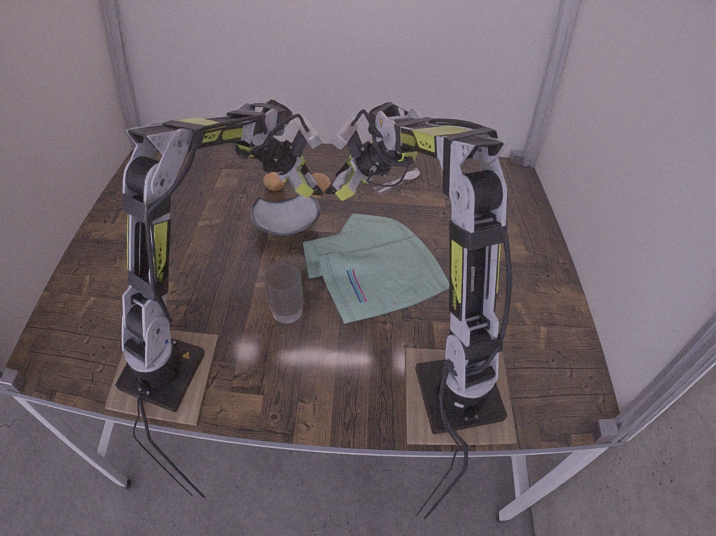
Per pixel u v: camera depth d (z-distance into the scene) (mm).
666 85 656
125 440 1418
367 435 762
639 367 743
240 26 1112
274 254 1055
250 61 1194
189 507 1282
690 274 611
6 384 723
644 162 752
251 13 1084
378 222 1144
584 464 861
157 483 1325
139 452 1395
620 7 776
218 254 1048
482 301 711
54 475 1275
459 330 699
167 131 603
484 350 698
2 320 777
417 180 1281
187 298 953
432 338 910
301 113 1322
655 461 736
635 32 734
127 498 1268
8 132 747
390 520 1304
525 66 1162
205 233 1096
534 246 1113
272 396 806
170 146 597
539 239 1133
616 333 844
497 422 774
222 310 936
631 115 788
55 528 1152
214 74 1222
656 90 689
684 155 623
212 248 1061
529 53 1130
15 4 712
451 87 1235
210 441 1458
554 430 769
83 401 756
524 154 1367
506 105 1262
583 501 991
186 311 928
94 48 1015
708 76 549
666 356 660
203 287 976
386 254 1066
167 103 1290
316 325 922
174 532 1213
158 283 683
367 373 850
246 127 757
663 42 649
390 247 1083
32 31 763
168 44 1140
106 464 1155
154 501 1278
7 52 709
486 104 1267
